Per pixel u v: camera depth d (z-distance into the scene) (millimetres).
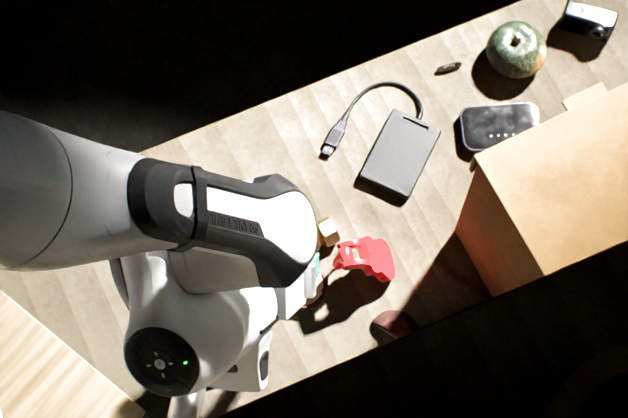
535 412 778
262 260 1050
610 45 1578
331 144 1523
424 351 791
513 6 1595
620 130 1294
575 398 733
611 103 1304
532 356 790
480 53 1574
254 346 1207
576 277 807
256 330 1181
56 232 875
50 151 864
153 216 923
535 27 1586
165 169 940
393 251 1488
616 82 1561
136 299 1091
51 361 1433
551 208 1266
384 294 1471
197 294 1136
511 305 801
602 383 738
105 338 1453
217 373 1108
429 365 788
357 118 1544
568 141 1290
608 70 1566
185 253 1082
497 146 1288
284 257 1063
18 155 830
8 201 822
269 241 1043
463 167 1523
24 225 843
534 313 799
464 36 1581
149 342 1074
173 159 1526
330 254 1487
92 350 1448
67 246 894
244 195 1024
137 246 937
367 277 1478
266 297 1206
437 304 1467
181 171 955
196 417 1376
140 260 1094
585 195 1271
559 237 1256
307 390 783
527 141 1290
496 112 1531
